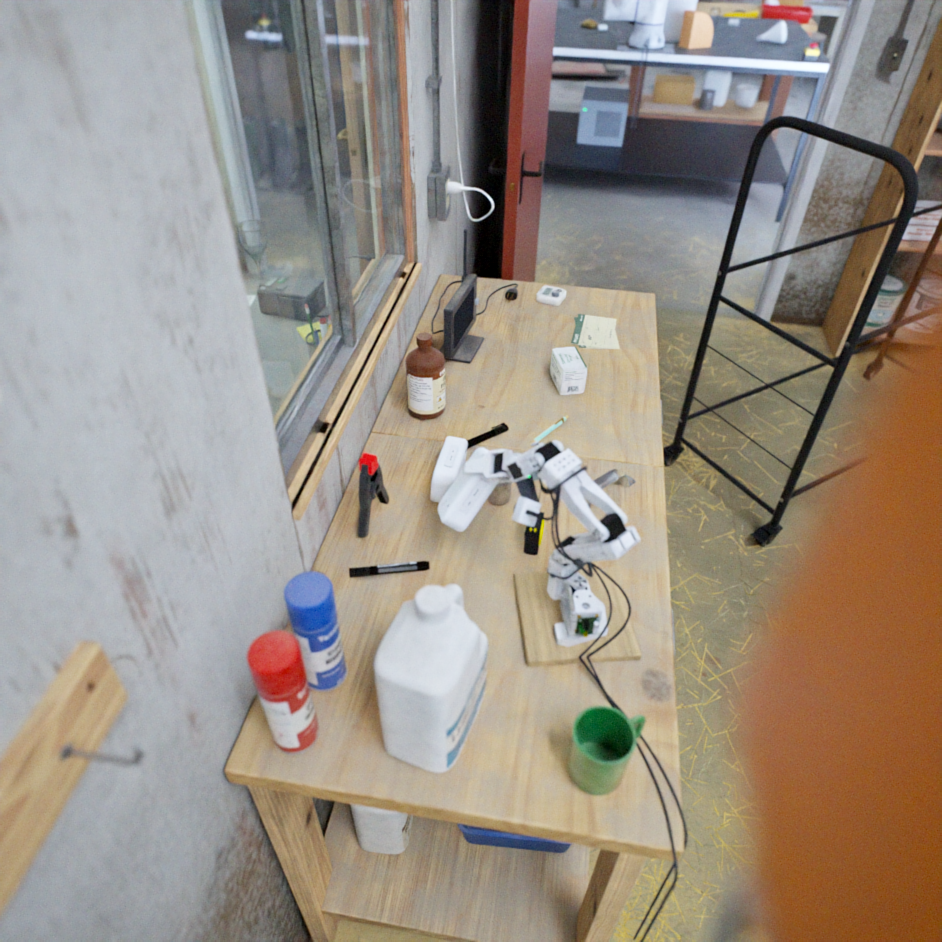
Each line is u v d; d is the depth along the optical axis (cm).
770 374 324.3
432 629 86.1
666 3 394.9
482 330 184.7
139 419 68.7
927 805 7.7
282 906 132.9
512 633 114.7
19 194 50.9
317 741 100.6
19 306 52.1
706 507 258.9
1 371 51.2
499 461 108.2
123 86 60.5
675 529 250.4
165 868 85.2
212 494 85.5
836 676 10.4
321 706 104.6
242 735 101.0
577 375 160.7
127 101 61.3
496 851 149.5
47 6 51.3
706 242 429.4
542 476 101.5
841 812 9.7
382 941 155.9
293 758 98.7
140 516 70.9
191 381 77.5
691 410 302.8
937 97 264.2
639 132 513.3
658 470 145.0
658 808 94.4
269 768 97.6
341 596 119.7
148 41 63.1
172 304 72.0
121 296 63.7
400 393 163.3
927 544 8.4
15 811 55.4
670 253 417.1
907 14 267.9
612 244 425.0
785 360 333.1
